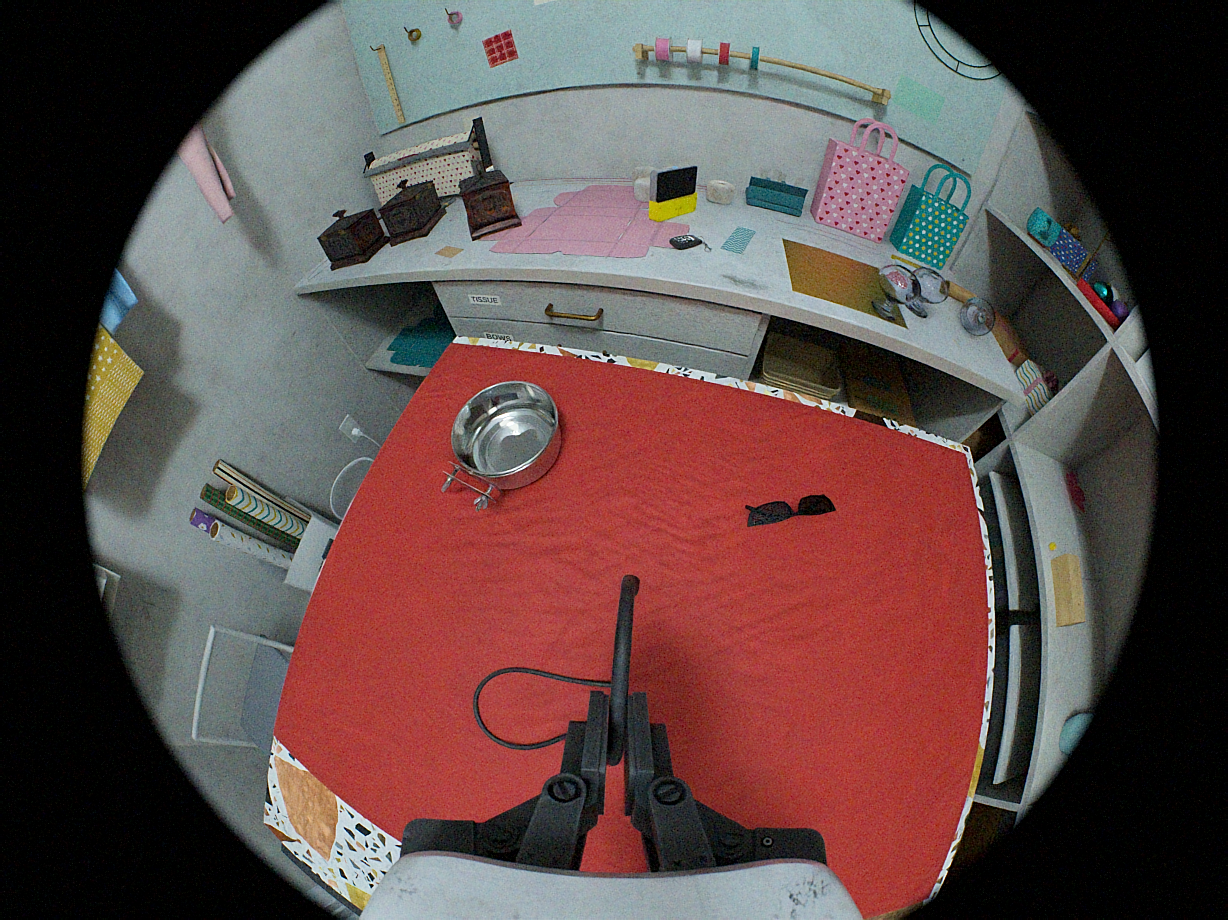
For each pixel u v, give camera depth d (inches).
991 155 13.74
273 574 27.08
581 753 3.33
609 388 22.32
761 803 10.23
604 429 20.72
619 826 10.12
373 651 14.12
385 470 19.79
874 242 26.36
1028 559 16.76
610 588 16.10
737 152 27.62
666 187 23.36
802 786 10.39
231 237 17.23
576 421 21.08
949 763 8.94
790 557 16.40
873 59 12.68
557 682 13.86
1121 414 8.84
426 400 22.60
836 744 11.26
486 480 16.50
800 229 26.11
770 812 9.90
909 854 6.35
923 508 17.10
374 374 45.64
